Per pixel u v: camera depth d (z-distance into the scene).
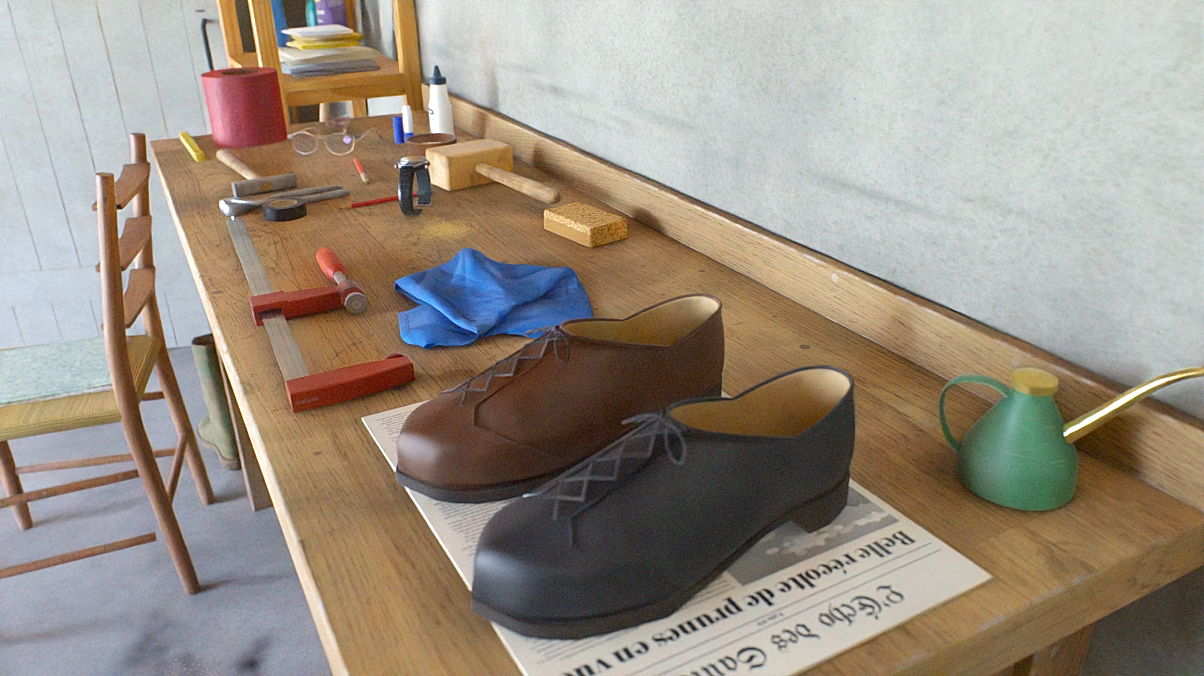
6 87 2.554
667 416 0.585
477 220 1.321
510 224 1.301
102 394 1.730
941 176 0.826
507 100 1.696
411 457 0.668
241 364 0.904
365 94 2.066
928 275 0.866
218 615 1.824
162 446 2.419
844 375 0.645
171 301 2.900
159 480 1.765
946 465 0.716
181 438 2.047
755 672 0.521
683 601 0.565
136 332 2.916
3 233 2.708
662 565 0.547
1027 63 0.725
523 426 0.669
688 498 0.556
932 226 0.848
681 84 1.169
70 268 2.789
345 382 0.818
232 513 2.138
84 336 2.884
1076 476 0.665
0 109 2.573
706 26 1.095
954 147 0.807
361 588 0.597
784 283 1.031
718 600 0.576
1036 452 0.648
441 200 1.419
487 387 0.679
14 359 1.843
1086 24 0.675
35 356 1.854
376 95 2.079
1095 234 0.705
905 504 0.670
